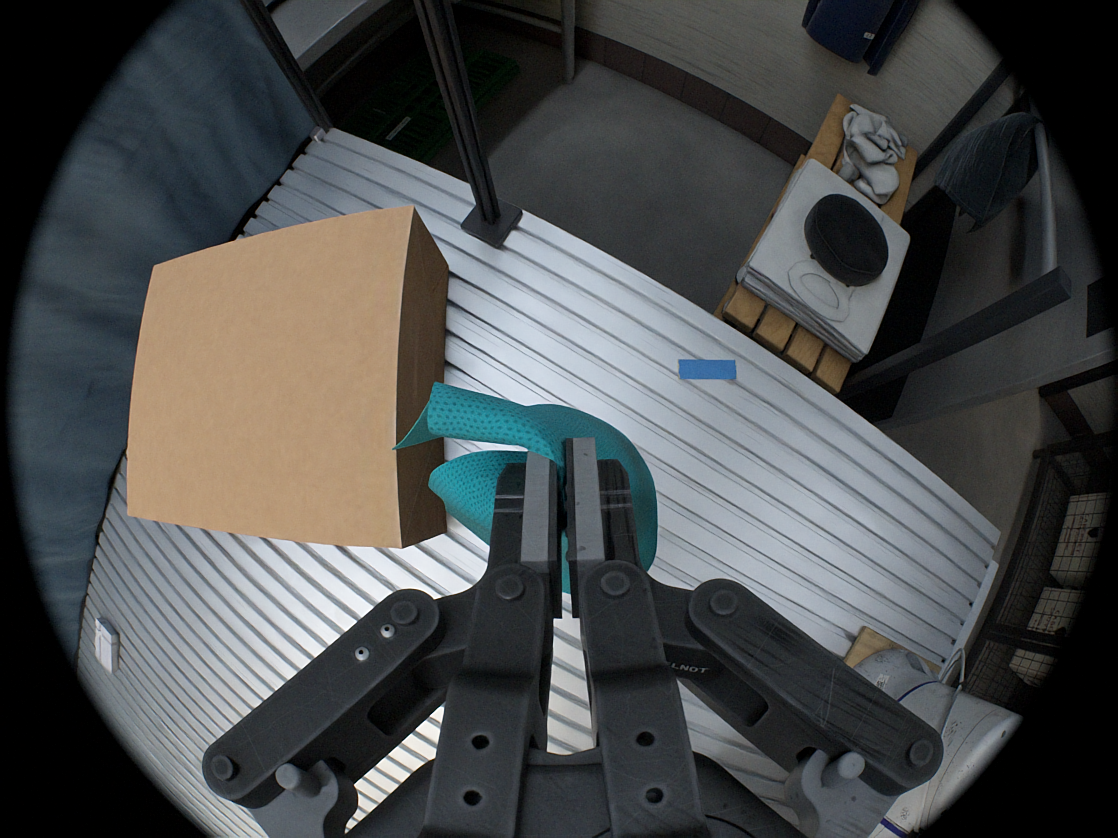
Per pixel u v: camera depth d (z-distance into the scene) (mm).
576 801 54
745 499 575
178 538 572
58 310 372
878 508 575
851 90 1046
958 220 949
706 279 1424
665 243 1445
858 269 803
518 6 1461
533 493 105
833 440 584
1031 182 592
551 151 1510
